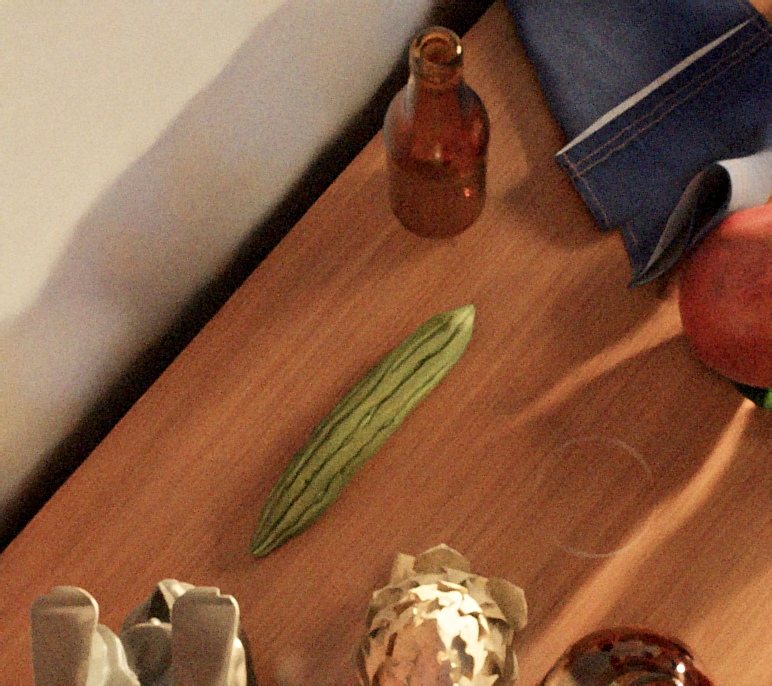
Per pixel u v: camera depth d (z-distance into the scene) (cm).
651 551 102.5
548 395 105.0
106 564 103.1
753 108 106.6
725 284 96.8
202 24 84.0
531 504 103.4
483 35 110.9
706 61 107.8
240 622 102.1
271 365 105.9
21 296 88.1
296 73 99.6
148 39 80.1
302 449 102.0
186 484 104.2
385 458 104.3
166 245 100.9
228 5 85.1
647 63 108.2
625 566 102.4
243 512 103.7
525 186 108.4
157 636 87.2
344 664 101.4
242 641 97.4
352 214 108.2
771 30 108.0
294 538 103.3
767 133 106.8
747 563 102.2
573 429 104.5
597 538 102.8
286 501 100.7
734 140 106.8
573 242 107.4
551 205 108.0
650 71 108.0
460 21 119.7
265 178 107.7
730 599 101.7
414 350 102.4
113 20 75.9
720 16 108.9
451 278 107.0
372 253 107.5
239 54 90.5
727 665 100.8
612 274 106.8
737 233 97.8
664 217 107.1
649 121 106.8
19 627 102.4
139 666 86.8
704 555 102.4
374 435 101.5
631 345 105.7
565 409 104.8
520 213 107.9
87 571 103.1
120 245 94.8
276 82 97.9
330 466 100.6
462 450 104.3
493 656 93.0
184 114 89.8
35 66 72.7
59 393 102.8
